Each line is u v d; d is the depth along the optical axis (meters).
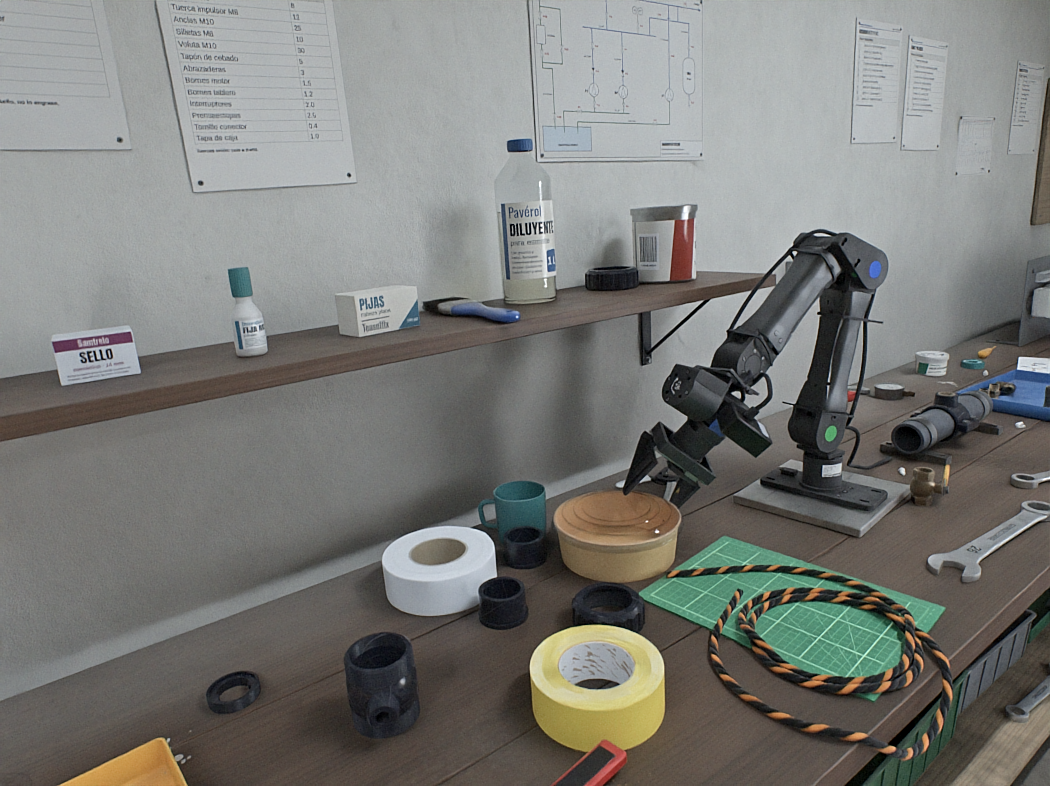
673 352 1.402
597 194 1.216
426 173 1.017
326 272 0.953
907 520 1.055
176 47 0.802
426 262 1.041
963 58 1.915
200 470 0.897
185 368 0.733
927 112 1.843
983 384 1.635
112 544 0.850
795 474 1.191
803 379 1.703
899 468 1.249
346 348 0.781
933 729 0.689
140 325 0.829
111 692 0.788
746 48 1.383
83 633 0.847
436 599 0.889
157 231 0.824
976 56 1.958
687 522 1.104
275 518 0.968
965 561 0.911
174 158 0.822
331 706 0.740
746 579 0.922
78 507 0.822
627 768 0.631
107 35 0.762
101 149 0.775
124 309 0.817
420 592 0.889
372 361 0.774
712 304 1.450
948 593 0.861
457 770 0.643
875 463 1.261
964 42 1.904
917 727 1.259
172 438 0.871
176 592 0.904
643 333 1.331
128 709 0.758
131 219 0.806
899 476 1.215
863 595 0.837
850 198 1.695
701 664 0.765
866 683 0.704
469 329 0.848
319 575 1.021
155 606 0.892
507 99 1.077
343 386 0.996
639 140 1.250
